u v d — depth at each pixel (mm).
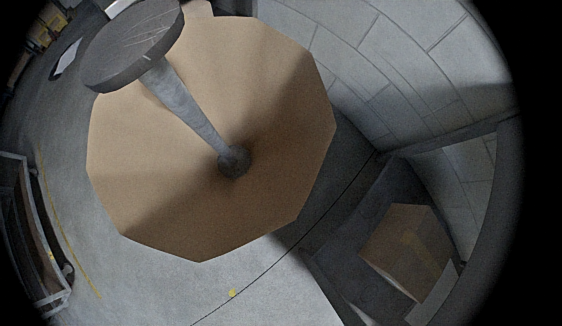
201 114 222
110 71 67
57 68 1052
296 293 757
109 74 67
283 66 260
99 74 67
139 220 208
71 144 886
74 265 729
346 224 628
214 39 262
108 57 70
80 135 897
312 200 839
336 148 882
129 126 275
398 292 561
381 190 649
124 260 768
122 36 72
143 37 71
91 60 70
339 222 820
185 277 767
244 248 800
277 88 308
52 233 758
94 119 198
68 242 759
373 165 868
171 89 140
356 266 596
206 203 342
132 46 70
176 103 162
